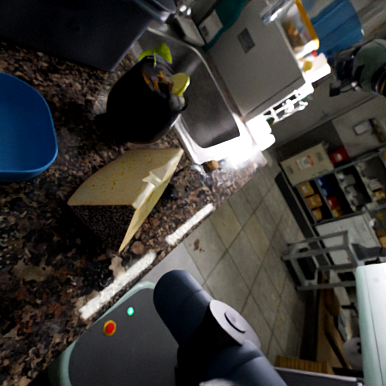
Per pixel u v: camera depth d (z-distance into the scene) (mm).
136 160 262
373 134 3689
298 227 3748
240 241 2176
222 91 731
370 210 3749
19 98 212
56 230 217
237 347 55
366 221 3793
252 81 788
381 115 3556
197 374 57
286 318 2289
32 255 196
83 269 222
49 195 224
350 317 4067
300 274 2652
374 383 299
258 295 2058
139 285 933
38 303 187
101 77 341
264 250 2490
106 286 233
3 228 188
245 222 2400
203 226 1828
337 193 4270
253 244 2351
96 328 754
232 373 50
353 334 3815
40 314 185
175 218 348
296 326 2386
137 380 789
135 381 783
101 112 315
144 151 283
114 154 305
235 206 2366
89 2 240
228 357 53
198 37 720
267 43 725
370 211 4086
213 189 464
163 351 900
